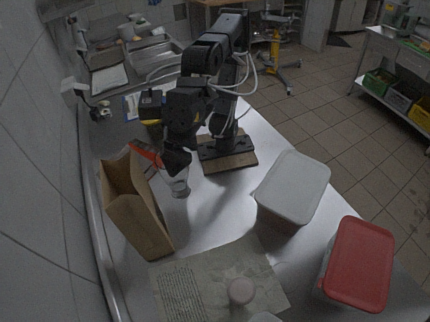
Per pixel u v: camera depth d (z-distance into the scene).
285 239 0.557
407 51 1.587
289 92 2.450
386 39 1.728
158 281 0.496
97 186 0.692
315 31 3.232
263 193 0.515
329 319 0.412
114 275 0.491
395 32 1.637
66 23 1.242
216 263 0.525
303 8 3.131
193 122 0.372
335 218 0.584
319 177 0.536
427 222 1.360
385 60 2.388
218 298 0.467
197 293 0.476
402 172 1.707
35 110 0.469
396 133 2.048
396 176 1.684
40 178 0.394
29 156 0.375
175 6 2.855
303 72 2.893
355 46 3.688
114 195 0.440
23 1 0.503
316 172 0.547
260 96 2.506
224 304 0.457
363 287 0.352
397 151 1.877
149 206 0.425
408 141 1.963
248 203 0.636
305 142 2.002
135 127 0.881
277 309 0.441
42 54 0.621
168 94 0.360
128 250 0.550
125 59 1.363
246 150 0.745
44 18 0.669
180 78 0.394
